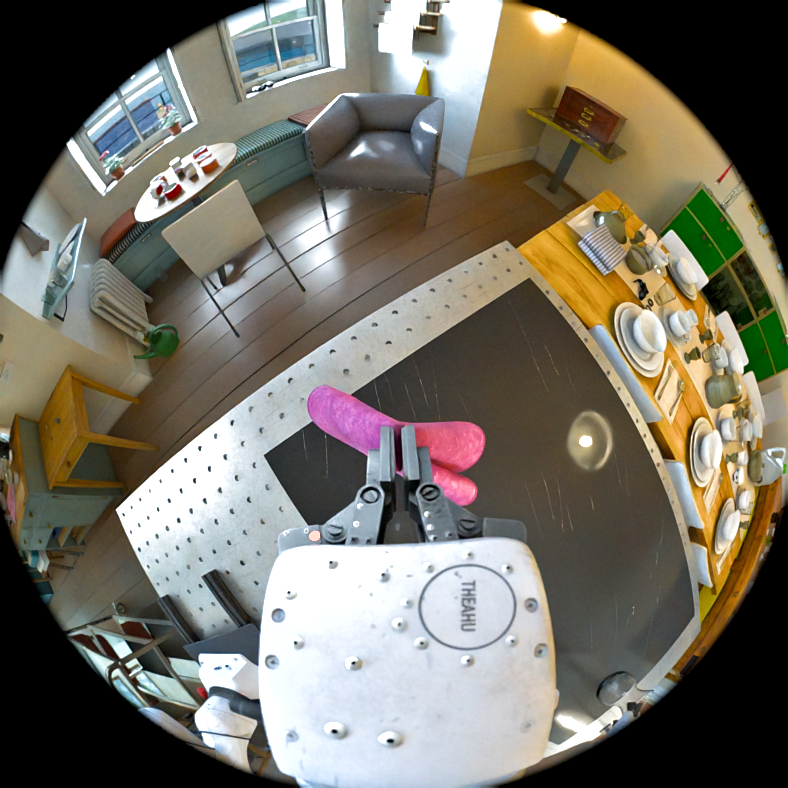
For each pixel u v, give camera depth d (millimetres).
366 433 192
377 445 187
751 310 731
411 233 1660
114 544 1109
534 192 1847
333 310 1513
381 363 582
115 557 1082
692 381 660
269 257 1608
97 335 966
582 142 1077
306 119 1396
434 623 67
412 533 500
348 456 533
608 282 734
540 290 634
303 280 1561
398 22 690
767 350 666
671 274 784
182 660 804
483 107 1186
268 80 1130
